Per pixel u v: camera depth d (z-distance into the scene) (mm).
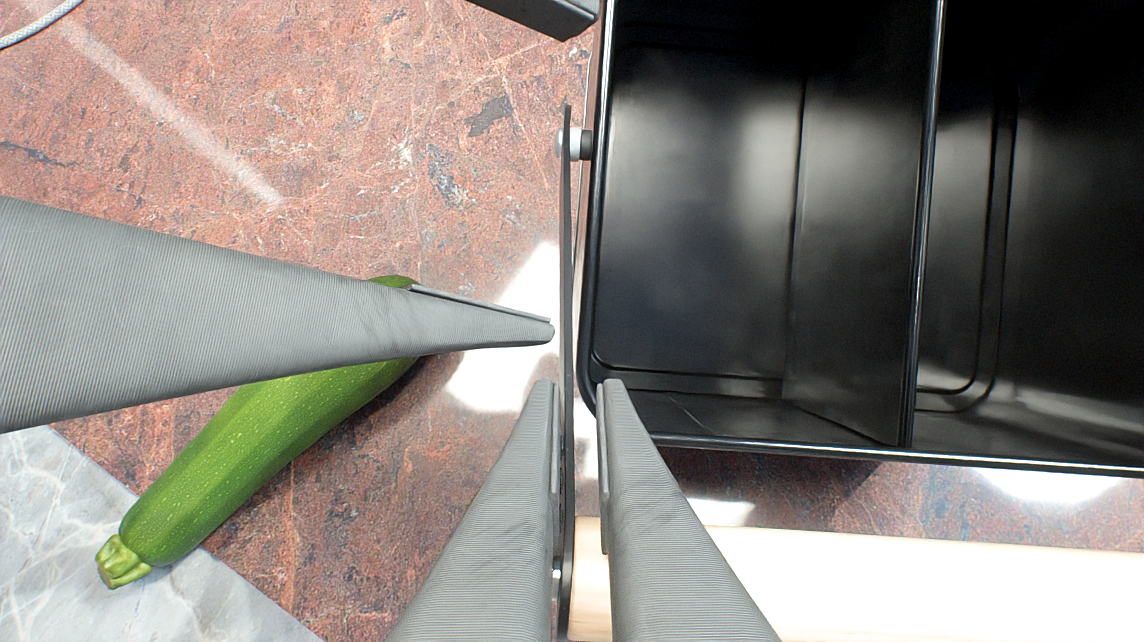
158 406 417
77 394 106
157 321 111
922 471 368
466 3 465
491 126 441
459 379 403
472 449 393
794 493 371
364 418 403
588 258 206
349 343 126
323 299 124
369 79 458
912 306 216
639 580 104
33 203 107
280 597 383
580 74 444
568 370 153
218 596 389
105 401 108
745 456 378
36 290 103
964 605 129
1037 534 355
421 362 408
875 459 210
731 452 379
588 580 127
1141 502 354
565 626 127
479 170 434
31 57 488
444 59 456
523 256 418
